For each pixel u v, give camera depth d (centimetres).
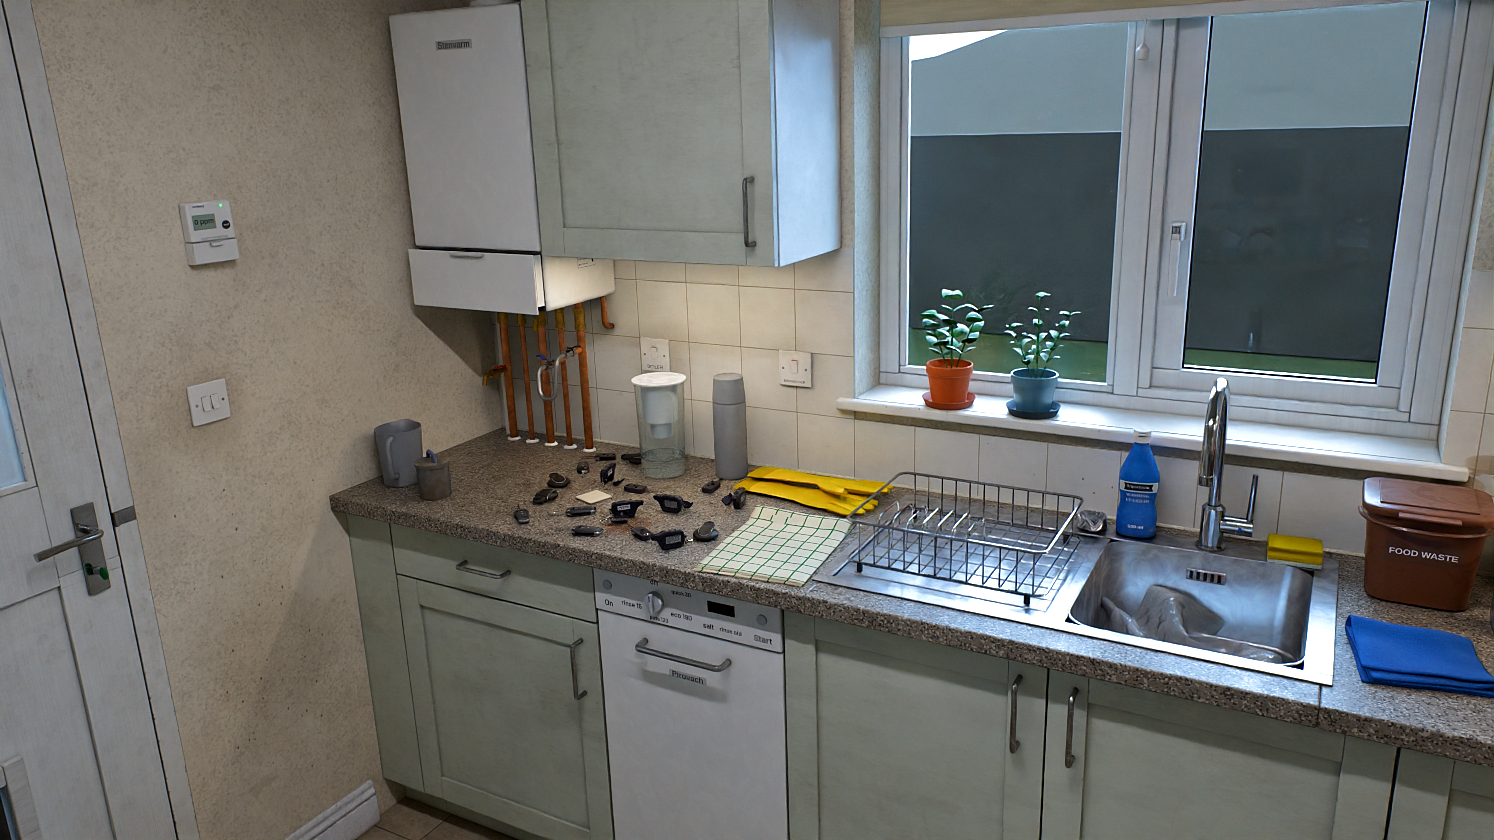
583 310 270.6
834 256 240.9
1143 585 212.8
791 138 213.0
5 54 184.9
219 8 217.9
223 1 218.5
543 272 248.0
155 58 207.5
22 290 191.1
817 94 221.1
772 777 213.8
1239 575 203.5
